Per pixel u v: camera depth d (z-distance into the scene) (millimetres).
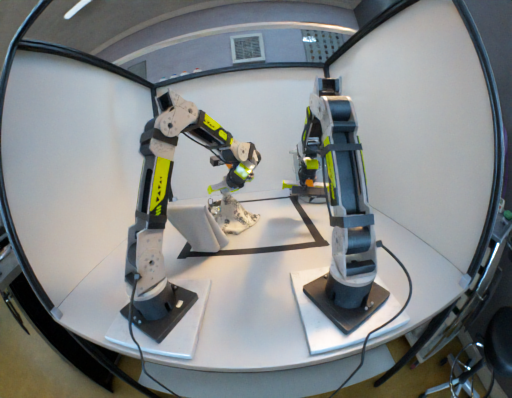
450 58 167
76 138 460
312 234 622
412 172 484
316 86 328
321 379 500
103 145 613
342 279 277
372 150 713
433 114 333
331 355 226
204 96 1035
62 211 402
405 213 541
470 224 244
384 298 277
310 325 280
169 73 1429
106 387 450
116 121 688
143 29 1225
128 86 747
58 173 388
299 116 1074
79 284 414
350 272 273
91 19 674
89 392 372
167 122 302
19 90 140
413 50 299
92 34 916
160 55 1357
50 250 331
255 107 1061
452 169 305
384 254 443
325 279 369
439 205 372
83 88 446
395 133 538
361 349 223
